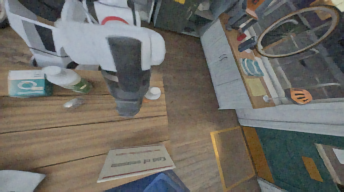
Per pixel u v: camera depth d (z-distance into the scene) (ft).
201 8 4.758
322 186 3.183
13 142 1.007
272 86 4.586
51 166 1.049
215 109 5.165
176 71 5.002
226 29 4.605
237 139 5.058
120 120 1.420
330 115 3.040
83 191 1.077
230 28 4.629
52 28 1.218
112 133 1.335
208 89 5.434
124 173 0.922
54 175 1.038
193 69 5.490
